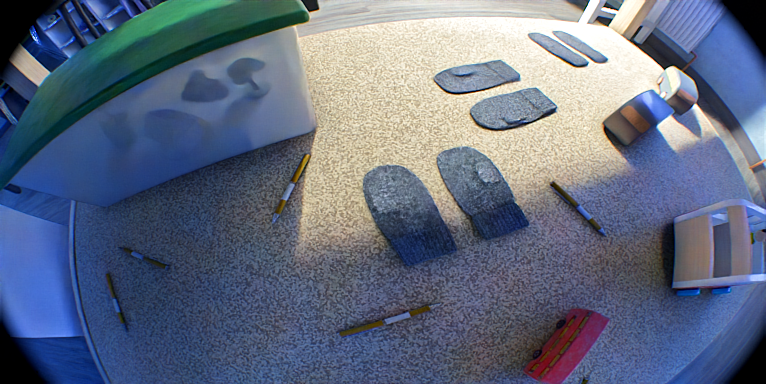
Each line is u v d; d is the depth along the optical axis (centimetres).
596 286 31.7
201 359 28.3
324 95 44.9
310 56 49.7
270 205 37.3
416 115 42.7
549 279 32.6
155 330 29.5
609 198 36.8
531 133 41.4
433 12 93.9
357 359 29.3
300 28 90.2
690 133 42.9
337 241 35.3
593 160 39.5
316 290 32.9
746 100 53.2
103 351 26.4
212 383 26.7
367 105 43.7
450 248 33.7
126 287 32.0
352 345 30.0
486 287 32.6
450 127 41.8
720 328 24.4
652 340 26.9
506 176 38.5
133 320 29.8
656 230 34.4
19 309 20.6
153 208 37.4
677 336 26.2
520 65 48.3
